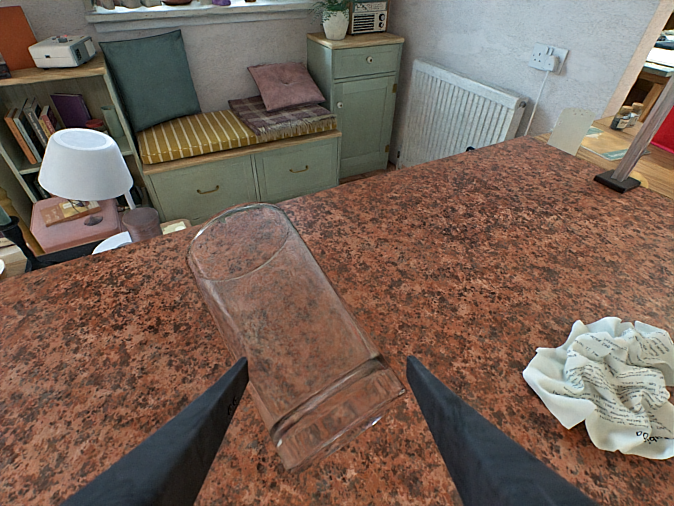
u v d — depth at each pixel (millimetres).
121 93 1660
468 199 640
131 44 1586
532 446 325
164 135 1745
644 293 471
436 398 113
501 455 81
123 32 1664
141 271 492
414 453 320
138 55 1608
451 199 640
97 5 1556
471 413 101
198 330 419
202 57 1876
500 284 481
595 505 65
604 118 1261
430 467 311
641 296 467
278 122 1820
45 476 301
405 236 558
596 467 312
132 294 460
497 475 74
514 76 1545
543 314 443
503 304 454
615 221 595
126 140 1786
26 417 339
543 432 335
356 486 300
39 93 1652
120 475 74
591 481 303
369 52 1934
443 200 637
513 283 483
